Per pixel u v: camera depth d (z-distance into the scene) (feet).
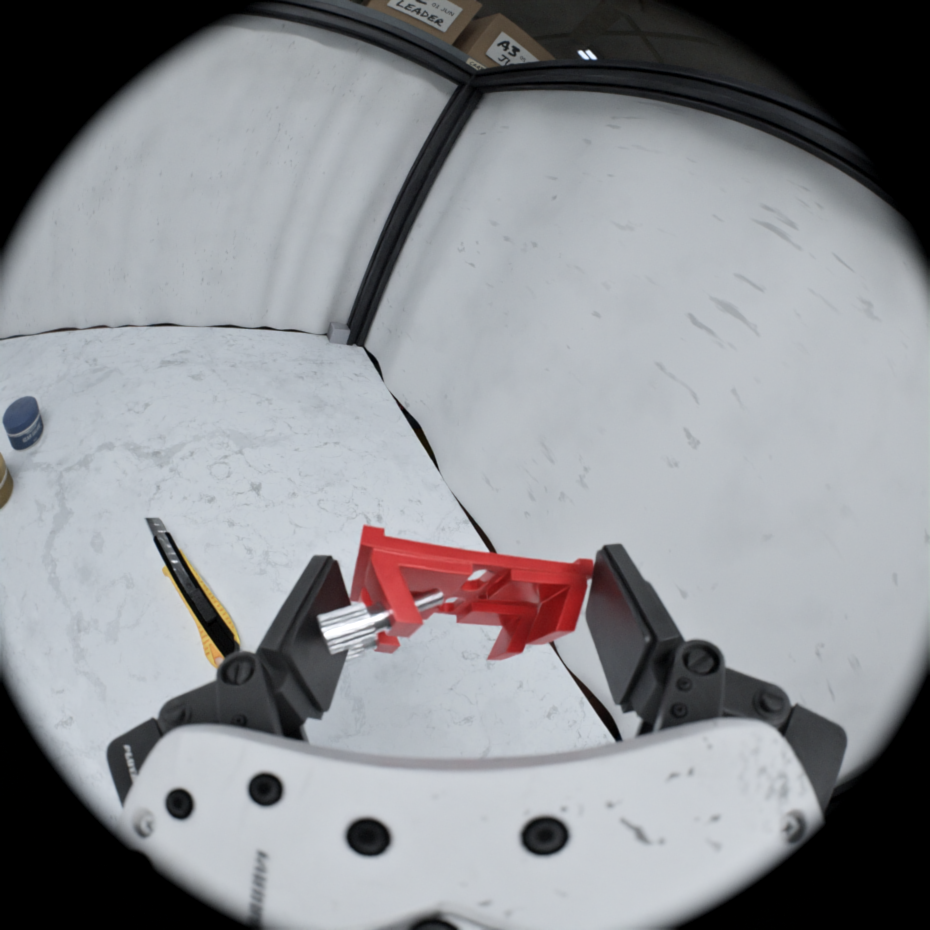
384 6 0.748
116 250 1.010
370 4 0.702
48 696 0.277
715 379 0.811
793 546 0.657
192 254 1.372
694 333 0.840
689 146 0.672
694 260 0.802
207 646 0.699
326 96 1.060
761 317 0.674
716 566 0.822
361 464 1.567
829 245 0.446
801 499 0.631
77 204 0.628
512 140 1.232
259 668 0.191
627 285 0.994
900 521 0.381
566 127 1.029
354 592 0.374
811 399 0.598
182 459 1.090
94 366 1.064
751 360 0.724
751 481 0.753
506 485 1.487
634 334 1.008
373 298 2.174
